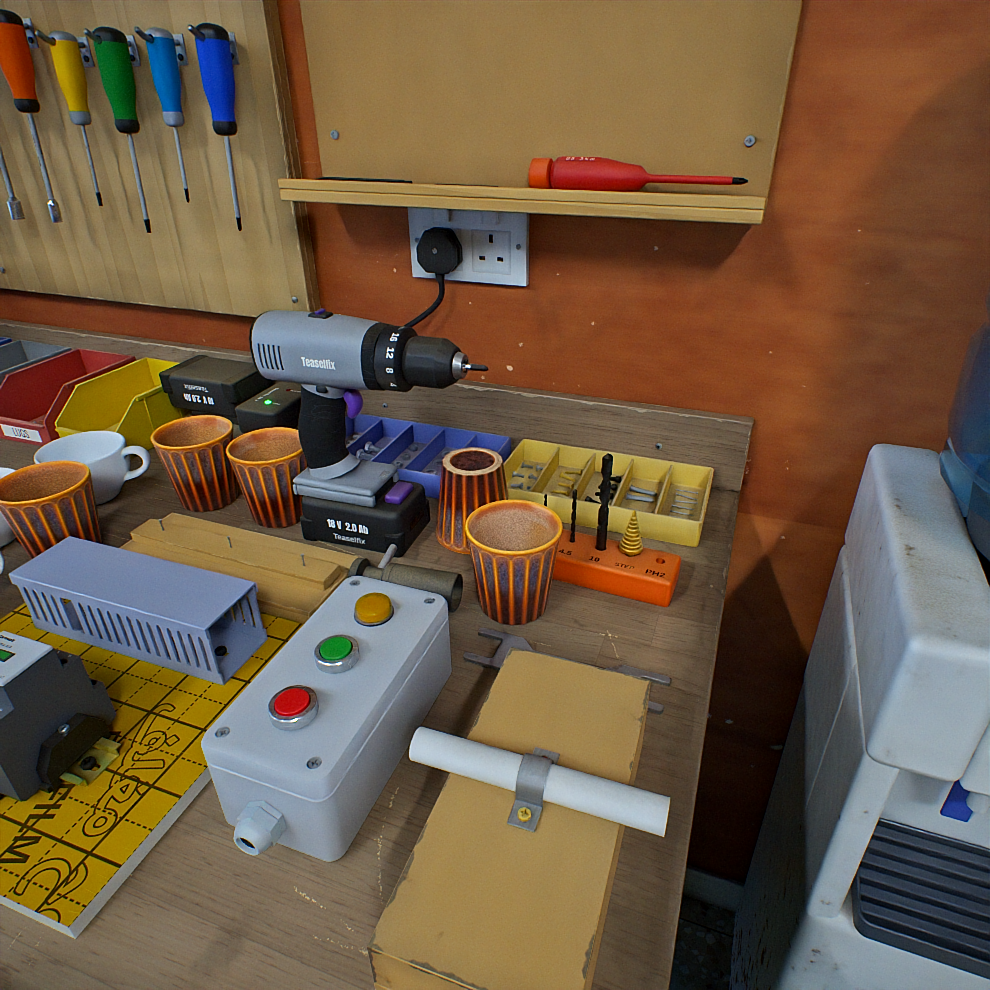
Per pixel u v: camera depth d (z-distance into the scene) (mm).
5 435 956
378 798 472
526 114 708
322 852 426
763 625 922
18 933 400
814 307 715
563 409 847
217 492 782
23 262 1032
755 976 865
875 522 645
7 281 1063
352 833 439
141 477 863
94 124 875
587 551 667
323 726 425
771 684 964
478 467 695
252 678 553
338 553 689
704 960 1154
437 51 709
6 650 452
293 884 422
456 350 618
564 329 820
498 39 685
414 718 505
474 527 616
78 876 416
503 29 679
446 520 714
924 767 519
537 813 387
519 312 830
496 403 876
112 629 563
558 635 610
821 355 735
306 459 720
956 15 574
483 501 695
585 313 802
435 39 704
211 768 423
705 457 813
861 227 667
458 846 374
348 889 419
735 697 998
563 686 472
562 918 341
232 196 856
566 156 714
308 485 712
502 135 726
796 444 790
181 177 868
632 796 377
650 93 662
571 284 792
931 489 645
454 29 694
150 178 885
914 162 629
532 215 770
